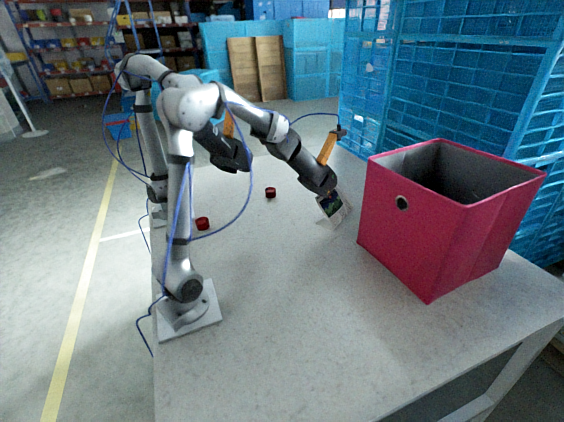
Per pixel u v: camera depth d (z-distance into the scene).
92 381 1.267
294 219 0.992
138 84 0.777
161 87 0.678
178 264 0.594
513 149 0.923
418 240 0.642
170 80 0.645
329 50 5.304
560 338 1.217
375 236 0.778
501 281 0.733
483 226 0.599
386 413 0.501
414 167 0.828
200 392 0.535
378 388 0.531
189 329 0.636
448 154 0.811
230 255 0.849
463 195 0.805
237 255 0.848
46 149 3.772
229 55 5.106
